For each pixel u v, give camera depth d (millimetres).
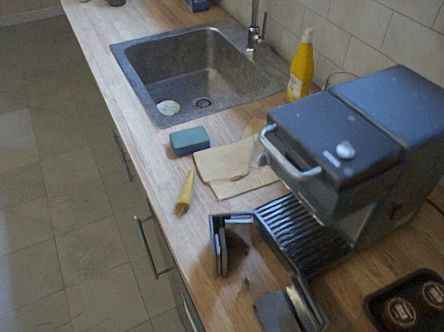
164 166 851
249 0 1278
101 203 1910
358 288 636
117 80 1114
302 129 488
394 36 777
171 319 1481
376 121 502
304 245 646
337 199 448
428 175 567
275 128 502
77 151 2194
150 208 864
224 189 793
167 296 1549
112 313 1500
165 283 1591
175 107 1272
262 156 544
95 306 1521
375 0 790
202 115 984
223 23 1385
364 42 861
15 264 1660
